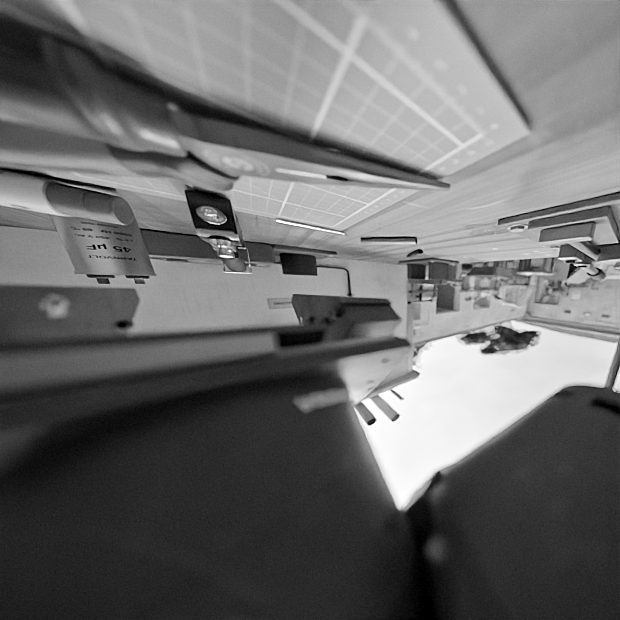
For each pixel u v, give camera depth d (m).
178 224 0.248
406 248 0.380
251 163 0.084
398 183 0.106
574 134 0.081
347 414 0.056
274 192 0.139
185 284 0.417
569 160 0.098
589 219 0.146
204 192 0.143
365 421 0.800
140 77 0.060
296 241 0.341
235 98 0.066
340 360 0.055
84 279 0.340
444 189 0.117
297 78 0.059
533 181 0.119
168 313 0.410
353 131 0.080
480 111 0.069
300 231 0.266
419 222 0.210
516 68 0.057
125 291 0.086
